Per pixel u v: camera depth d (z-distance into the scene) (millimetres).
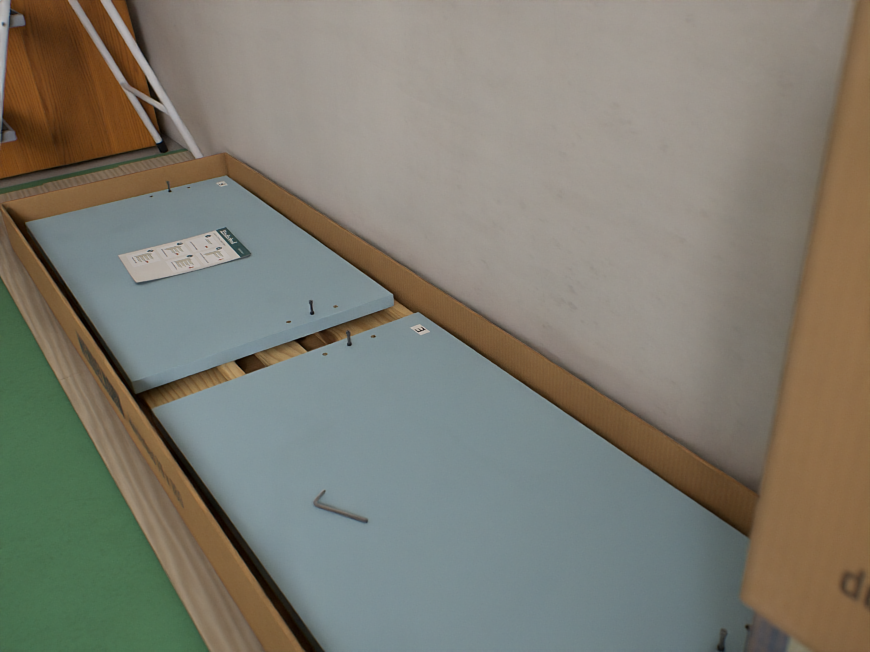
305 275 1522
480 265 1332
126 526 1086
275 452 1089
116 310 1434
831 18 745
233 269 1554
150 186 1946
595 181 1057
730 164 881
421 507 990
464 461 1059
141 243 1669
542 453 1067
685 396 1042
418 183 1412
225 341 1333
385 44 1364
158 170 1942
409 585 889
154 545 1044
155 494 1125
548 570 900
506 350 1259
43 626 952
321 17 1512
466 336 1343
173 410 1177
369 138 1503
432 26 1242
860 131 335
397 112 1397
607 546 926
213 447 1102
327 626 847
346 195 1649
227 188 1913
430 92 1299
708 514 963
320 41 1543
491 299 1336
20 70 2196
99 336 1375
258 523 977
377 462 1064
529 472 1037
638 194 1003
